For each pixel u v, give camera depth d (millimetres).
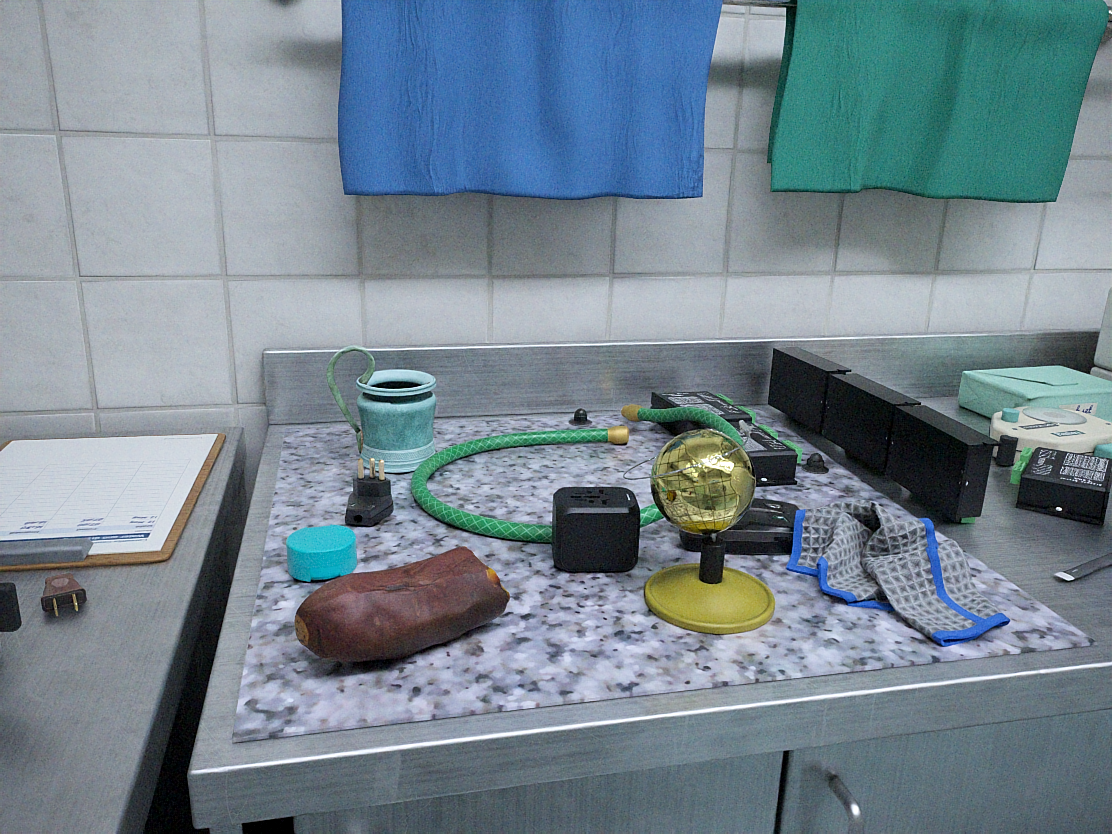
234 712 563
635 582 731
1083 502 881
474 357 1117
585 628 662
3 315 1006
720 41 1088
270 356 1062
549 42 952
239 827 580
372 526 817
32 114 954
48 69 947
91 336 1033
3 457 948
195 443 1004
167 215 1012
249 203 1027
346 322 1091
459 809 592
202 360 1068
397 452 934
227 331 1065
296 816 566
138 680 592
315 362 1075
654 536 814
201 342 1061
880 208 1201
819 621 681
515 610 684
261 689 581
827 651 642
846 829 675
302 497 875
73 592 676
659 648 640
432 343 1122
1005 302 1288
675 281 1168
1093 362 1326
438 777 548
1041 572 776
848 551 741
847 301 1232
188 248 1027
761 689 602
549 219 1108
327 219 1051
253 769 519
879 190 1193
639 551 784
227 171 1012
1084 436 1018
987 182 1116
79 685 585
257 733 540
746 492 663
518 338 1145
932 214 1220
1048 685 638
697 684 600
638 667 616
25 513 819
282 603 684
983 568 773
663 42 980
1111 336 1230
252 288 1055
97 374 1047
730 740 590
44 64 944
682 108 1003
